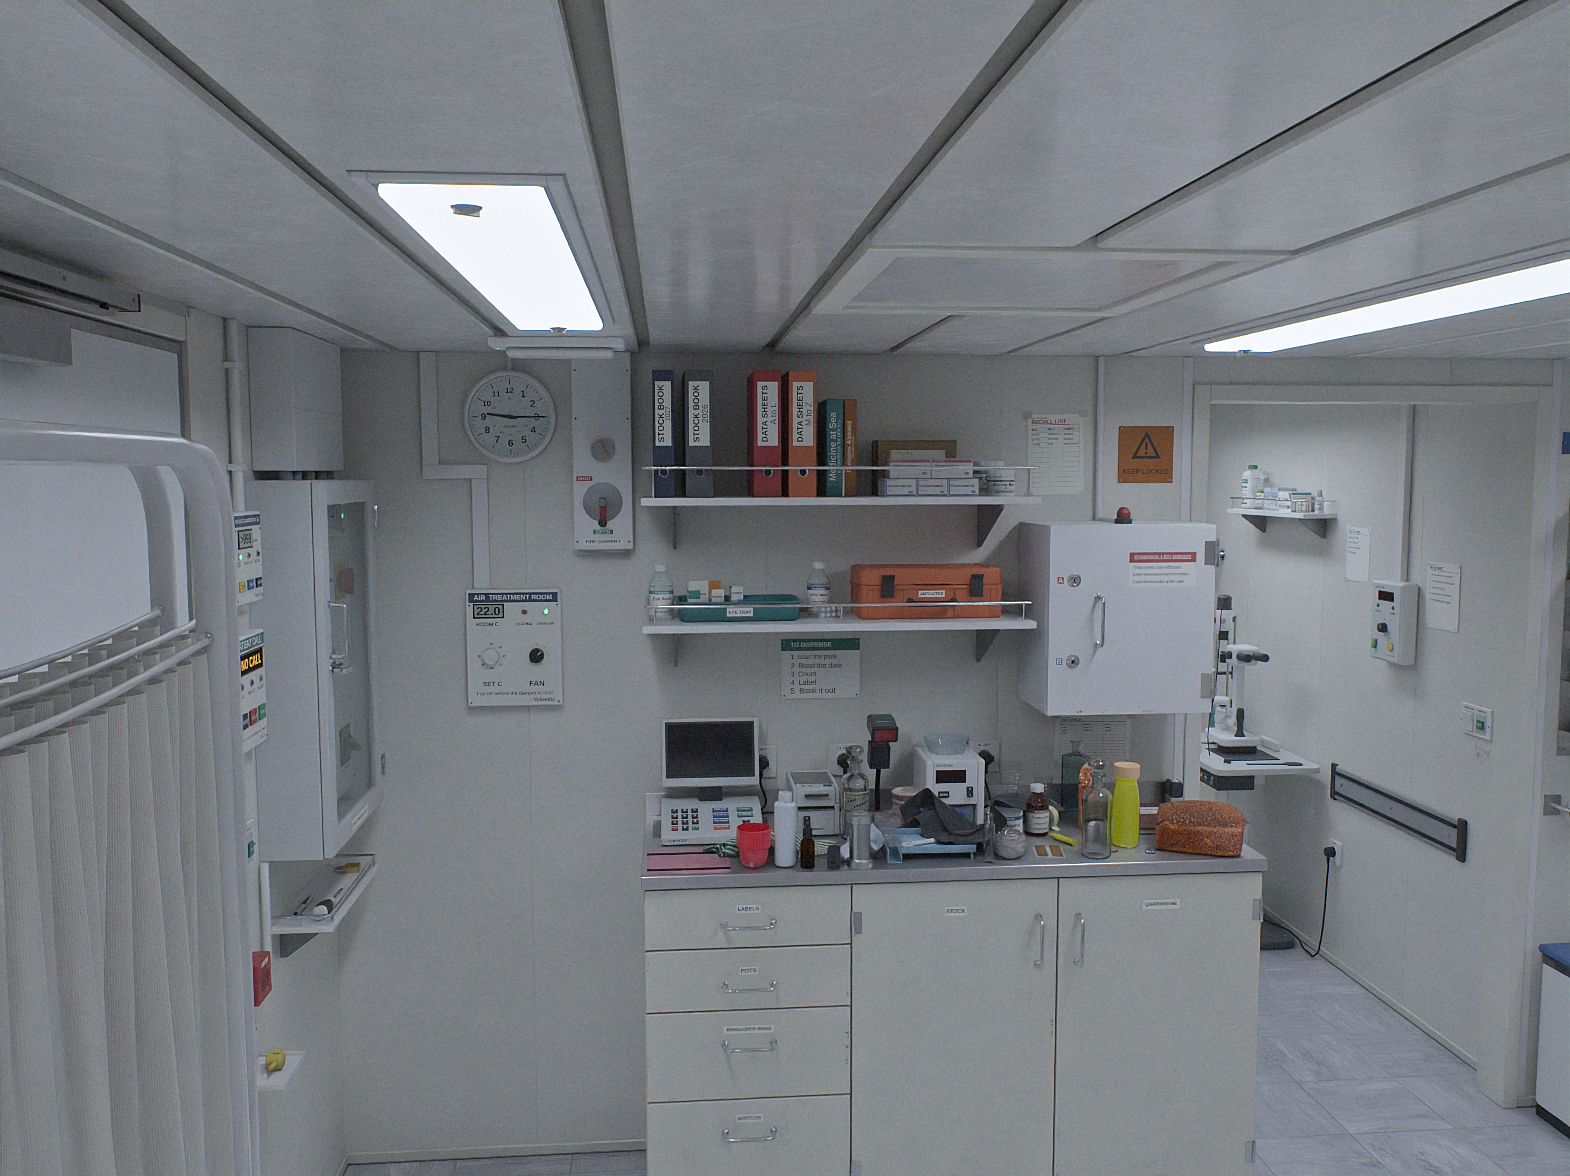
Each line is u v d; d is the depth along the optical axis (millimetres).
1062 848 3058
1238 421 5487
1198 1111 3030
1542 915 3632
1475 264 1904
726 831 3112
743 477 3318
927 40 896
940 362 3338
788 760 3395
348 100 1038
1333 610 4719
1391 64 951
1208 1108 3031
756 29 873
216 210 1474
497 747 3322
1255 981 3014
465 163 1251
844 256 1906
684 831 3108
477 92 1017
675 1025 2896
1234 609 5544
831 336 2865
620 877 3382
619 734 3348
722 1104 2922
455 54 924
